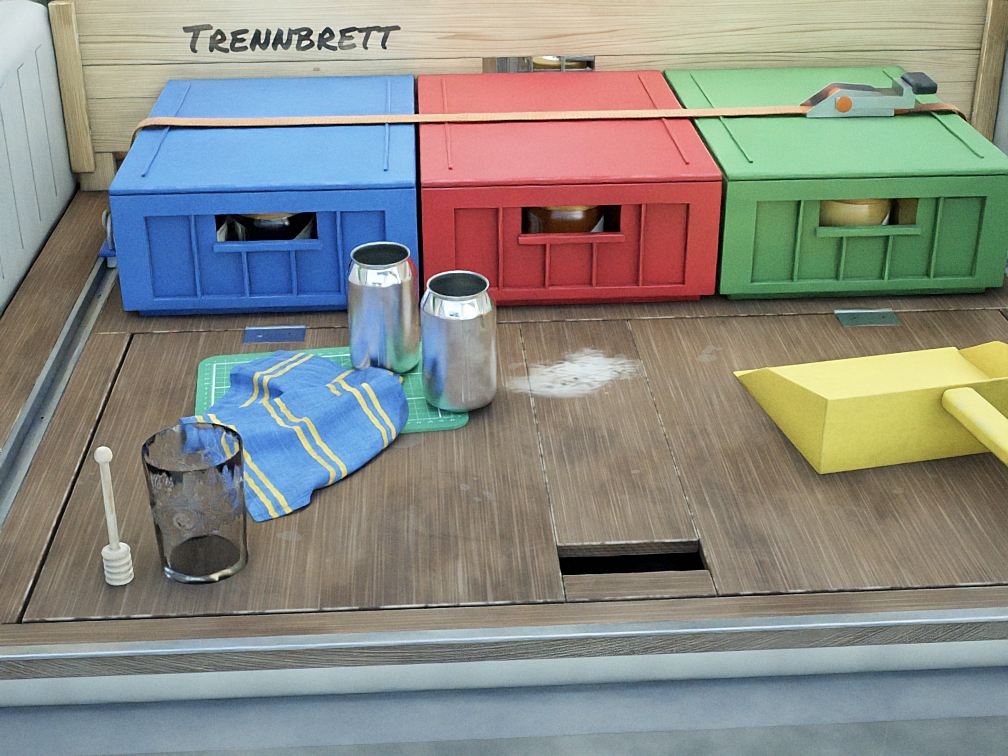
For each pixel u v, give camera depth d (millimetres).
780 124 1582
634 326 1453
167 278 1456
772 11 1772
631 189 1435
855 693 1010
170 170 1448
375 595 1041
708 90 1704
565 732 975
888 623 1011
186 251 1445
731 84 1728
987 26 1781
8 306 1504
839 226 1476
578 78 1754
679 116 1598
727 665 1032
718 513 1138
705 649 1024
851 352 1397
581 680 1030
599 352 1399
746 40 1786
